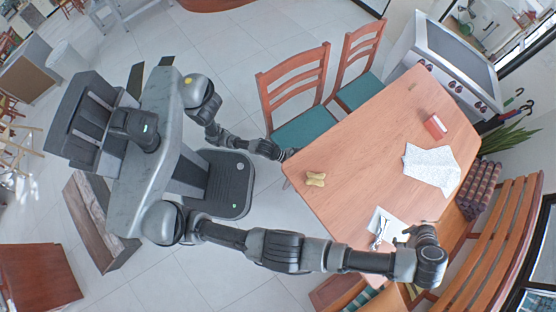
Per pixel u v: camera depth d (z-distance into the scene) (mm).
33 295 640
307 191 768
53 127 283
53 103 1757
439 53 1062
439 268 258
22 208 1312
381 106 890
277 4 2185
